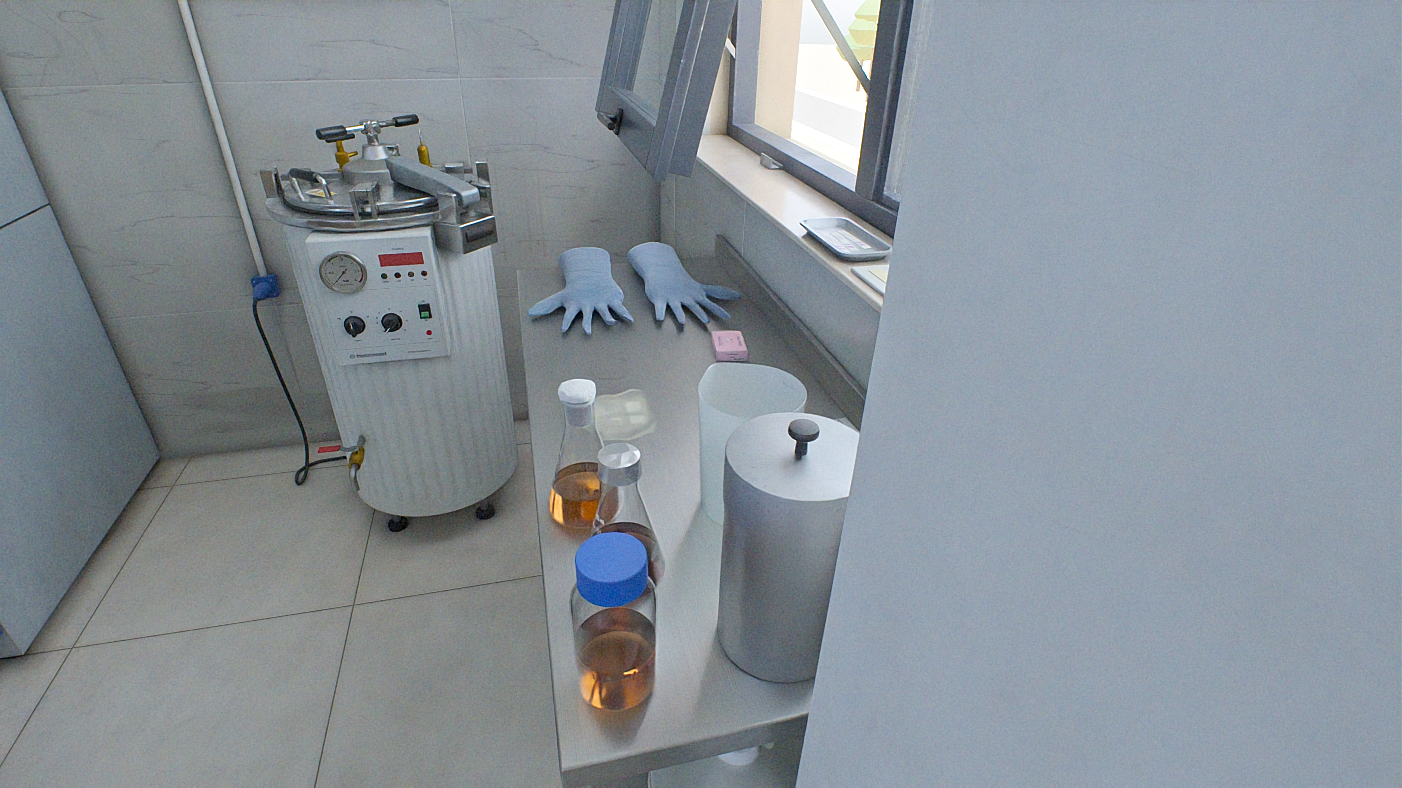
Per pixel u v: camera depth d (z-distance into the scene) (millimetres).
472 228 1410
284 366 2036
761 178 1328
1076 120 201
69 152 1634
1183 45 166
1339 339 140
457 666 1474
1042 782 246
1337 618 145
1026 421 236
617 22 1466
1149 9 173
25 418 1507
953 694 299
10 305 1496
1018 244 231
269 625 1552
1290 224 147
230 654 1480
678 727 534
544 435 881
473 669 1469
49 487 1560
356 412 1597
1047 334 222
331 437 2189
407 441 1620
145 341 1898
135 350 1903
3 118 1524
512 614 1603
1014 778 262
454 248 1417
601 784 561
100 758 1264
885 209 1033
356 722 1352
